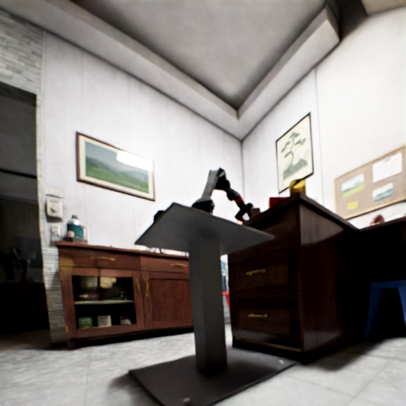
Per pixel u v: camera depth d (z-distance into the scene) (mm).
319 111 1875
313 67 1844
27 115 2269
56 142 1496
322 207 869
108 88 1706
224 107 2321
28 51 1311
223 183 946
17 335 2374
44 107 1423
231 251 975
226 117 2409
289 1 1458
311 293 853
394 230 1149
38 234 4344
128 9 1439
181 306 1858
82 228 1551
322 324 926
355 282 1773
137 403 554
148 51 1706
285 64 1823
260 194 2620
